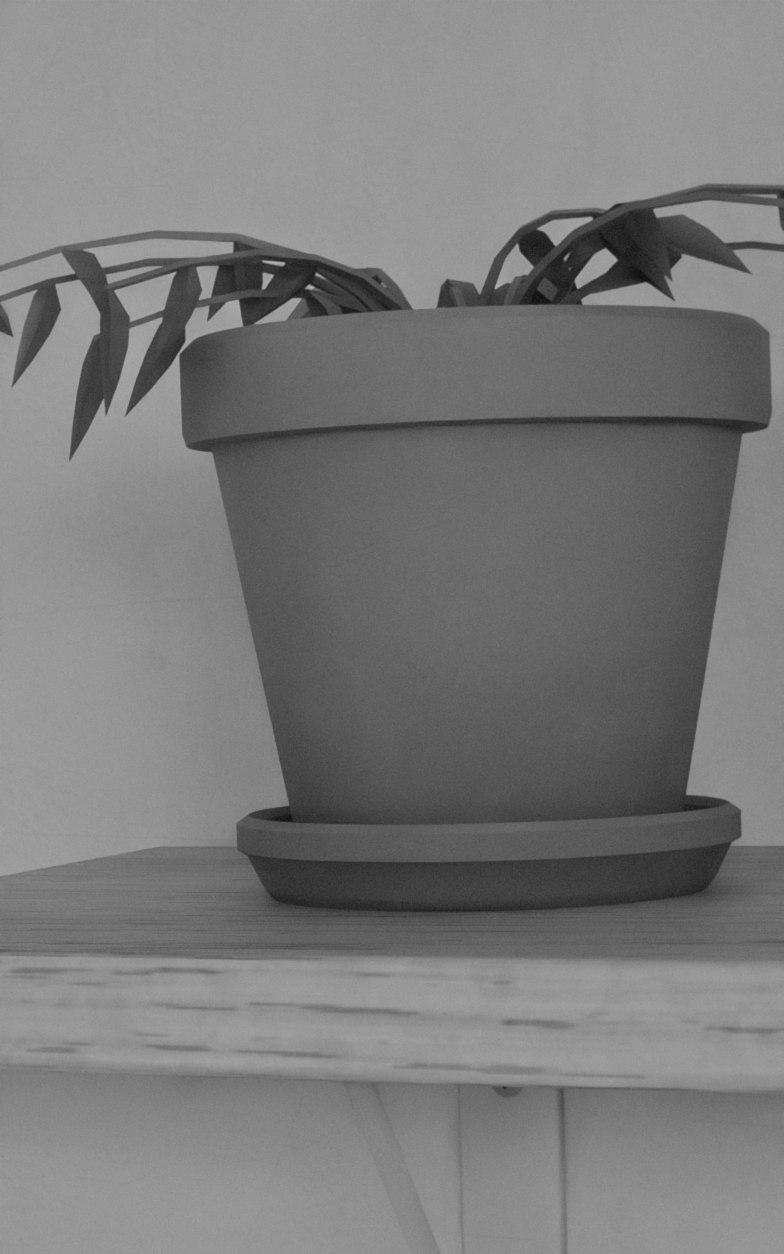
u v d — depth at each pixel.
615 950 0.425
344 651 0.495
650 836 0.489
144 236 0.500
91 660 0.666
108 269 0.507
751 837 0.608
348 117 0.637
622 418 0.480
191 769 0.657
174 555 0.657
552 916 0.477
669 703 0.501
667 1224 0.618
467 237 0.627
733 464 0.509
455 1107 0.636
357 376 0.478
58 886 0.563
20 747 0.674
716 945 0.427
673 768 0.507
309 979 0.431
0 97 0.669
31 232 0.667
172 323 0.502
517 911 0.487
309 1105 0.649
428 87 0.629
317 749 0.505
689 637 0.503
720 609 0.609
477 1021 0.421
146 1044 0.442
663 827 0.490
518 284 0.542
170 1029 0.440
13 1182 0.679
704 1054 0.409
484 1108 0.629
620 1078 0.414
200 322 0.652
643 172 0.612
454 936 0.452
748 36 0.602
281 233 0.644
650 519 0.489
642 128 0.611
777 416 0.603
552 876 0.486
